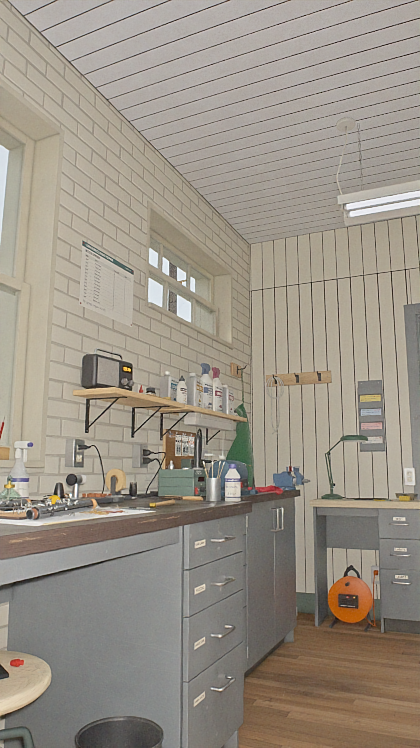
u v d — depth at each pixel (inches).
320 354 158.04
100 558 50.32
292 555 123.70
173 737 60.44
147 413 110.95
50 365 85.30
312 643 121.69
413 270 150.30
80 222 94.79
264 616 104.81
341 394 153.66
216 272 156.79
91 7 82.61
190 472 86.33
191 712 61.41
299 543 152.05
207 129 114.20
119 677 64.50
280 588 114.56
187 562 63.57
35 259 88.58
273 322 165.86
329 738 77.30
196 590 64.58
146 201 116.30
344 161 125.86
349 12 83.32
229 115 109.51
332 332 157.53
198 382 115.30
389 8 82.38
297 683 98.27
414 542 128.70
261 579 104.64
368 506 133.41
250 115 109.47
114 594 66.55
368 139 117.16
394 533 130.94
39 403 83.39
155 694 62.19
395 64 94.45
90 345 95.10
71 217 92.70
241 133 115.55
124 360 104.51
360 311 154.95
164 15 84.34
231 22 85.72
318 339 158.99
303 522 152.51
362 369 152.17
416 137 115.96
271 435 160.54
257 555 103.54
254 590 100.93
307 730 79.90
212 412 118.03
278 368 162.87
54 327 86.78
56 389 86.21
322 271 161.65
